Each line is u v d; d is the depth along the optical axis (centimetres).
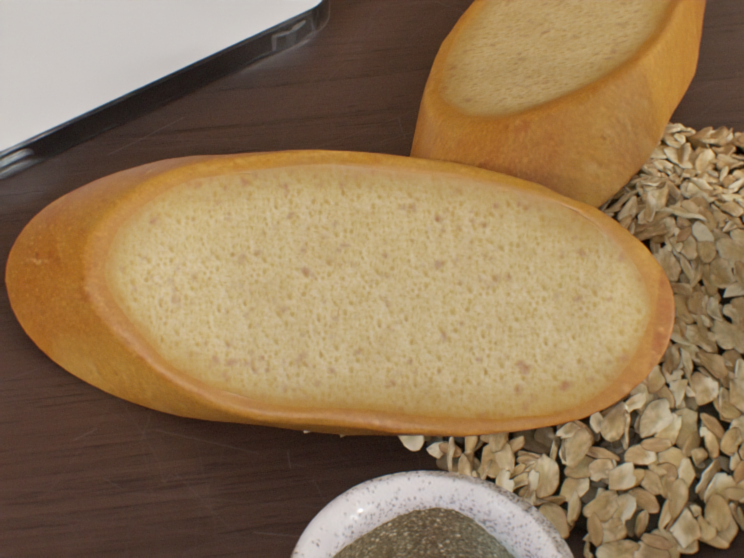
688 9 54.1
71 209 50.1
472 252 46.9
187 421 49.5
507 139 49.9
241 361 47.5
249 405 47.2
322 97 57.3
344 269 47.4
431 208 47.3
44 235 50.3
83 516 47.6
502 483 47.3
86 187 50.7
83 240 49.0
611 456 47.1
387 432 46.8
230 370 47.5
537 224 46.7
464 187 47.3
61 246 49.6
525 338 46.2
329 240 47.6
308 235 47.8
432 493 42.4
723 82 57.9
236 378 47.5
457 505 42.3
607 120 50.5
